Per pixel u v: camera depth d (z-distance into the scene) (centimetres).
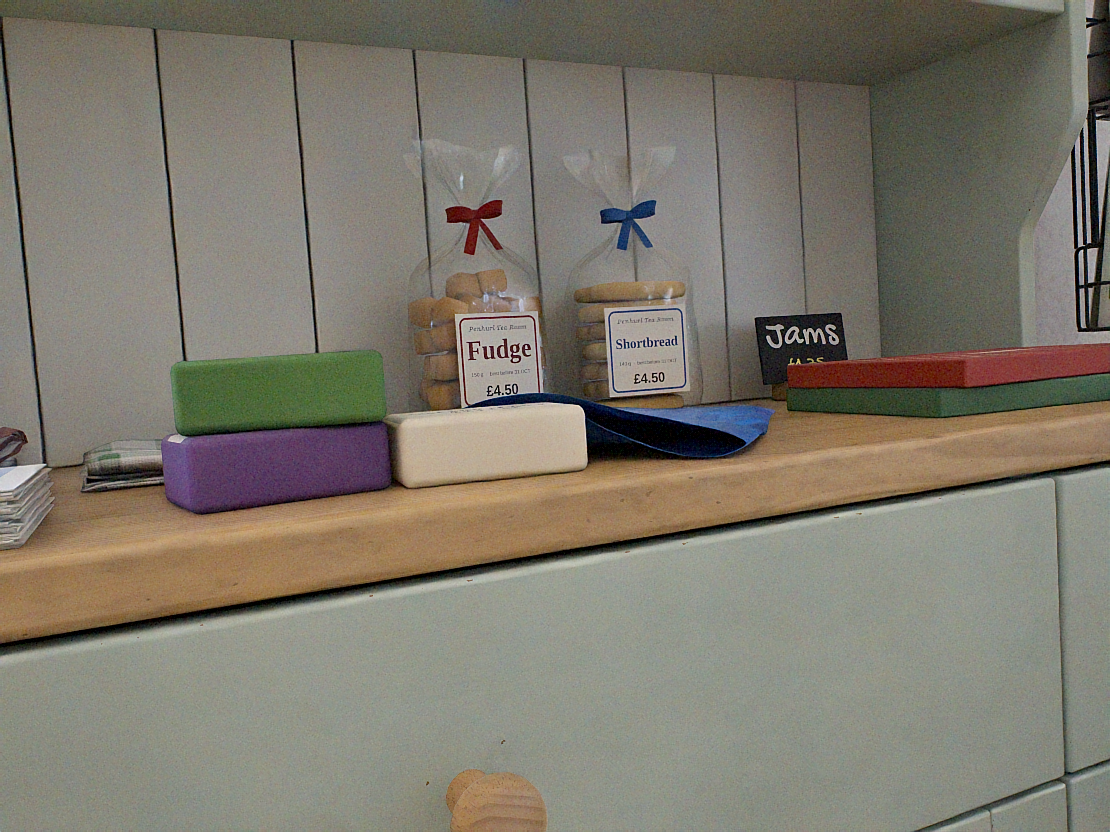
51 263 60.1
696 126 80.6
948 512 45.9
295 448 36.9
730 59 77.1
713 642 40.2
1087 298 86.3
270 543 32.3
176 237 63.2
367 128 68.5
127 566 30.4
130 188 61.9
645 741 38.8
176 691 31.0
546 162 74.7
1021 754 48.6
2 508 30.5
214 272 64.3
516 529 36.2
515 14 63.8
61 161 60.1
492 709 35.9
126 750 30.4
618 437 44.1
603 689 37.9
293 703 32.7
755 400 82.9
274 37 65.1
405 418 39.0
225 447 35.5
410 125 69.8
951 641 46.2
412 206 70.1
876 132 88.6
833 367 63.0
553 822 37.1
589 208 76.4
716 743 40.4
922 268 85.3
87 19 59.7
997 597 47.5
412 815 34.6
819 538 42.5
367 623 33.7
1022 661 48.5
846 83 86.8
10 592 29.0
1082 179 85.7
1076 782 50.6
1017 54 75.2
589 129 76.2
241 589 31.9
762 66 79.7
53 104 59.9
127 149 61.8
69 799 29.8
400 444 38.6
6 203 58.9
